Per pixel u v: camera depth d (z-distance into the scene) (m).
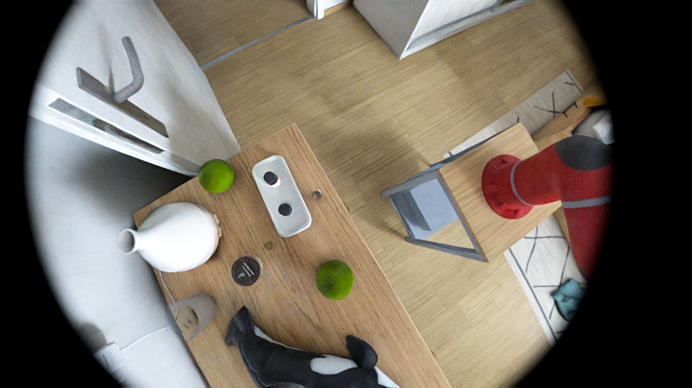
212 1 1.704
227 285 0.446
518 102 1.503
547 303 1.176
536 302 1.181
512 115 1.471
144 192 0.593
